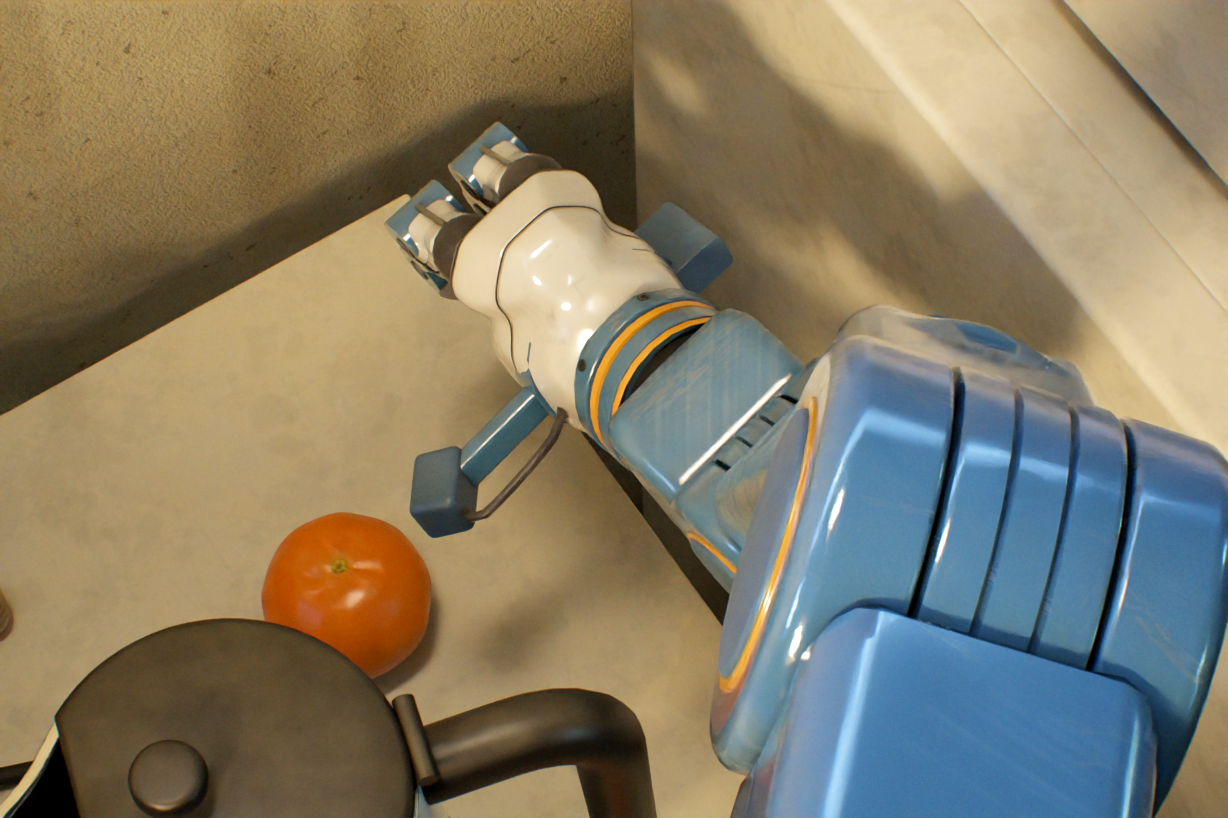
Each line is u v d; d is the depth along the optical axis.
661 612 1.194
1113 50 1.060
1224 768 1.127
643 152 1.374
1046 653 0.609
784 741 0.595
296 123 1.336
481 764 0.945
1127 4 1.034
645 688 1.178
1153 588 0.612
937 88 1.079
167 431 1.238
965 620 0.608
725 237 1.333
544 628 1.192
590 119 1.473
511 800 1.157
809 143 1.189
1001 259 1.081
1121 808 0.590
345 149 1.373
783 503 0.628
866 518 0.609
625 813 1.008
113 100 1.249
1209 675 0.613
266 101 1.311
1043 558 0.611
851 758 0.583
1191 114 1.033
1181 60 1.020
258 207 1.369
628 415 0.989
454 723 0.950
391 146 1.393
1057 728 0.597
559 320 1.025
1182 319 1.031
